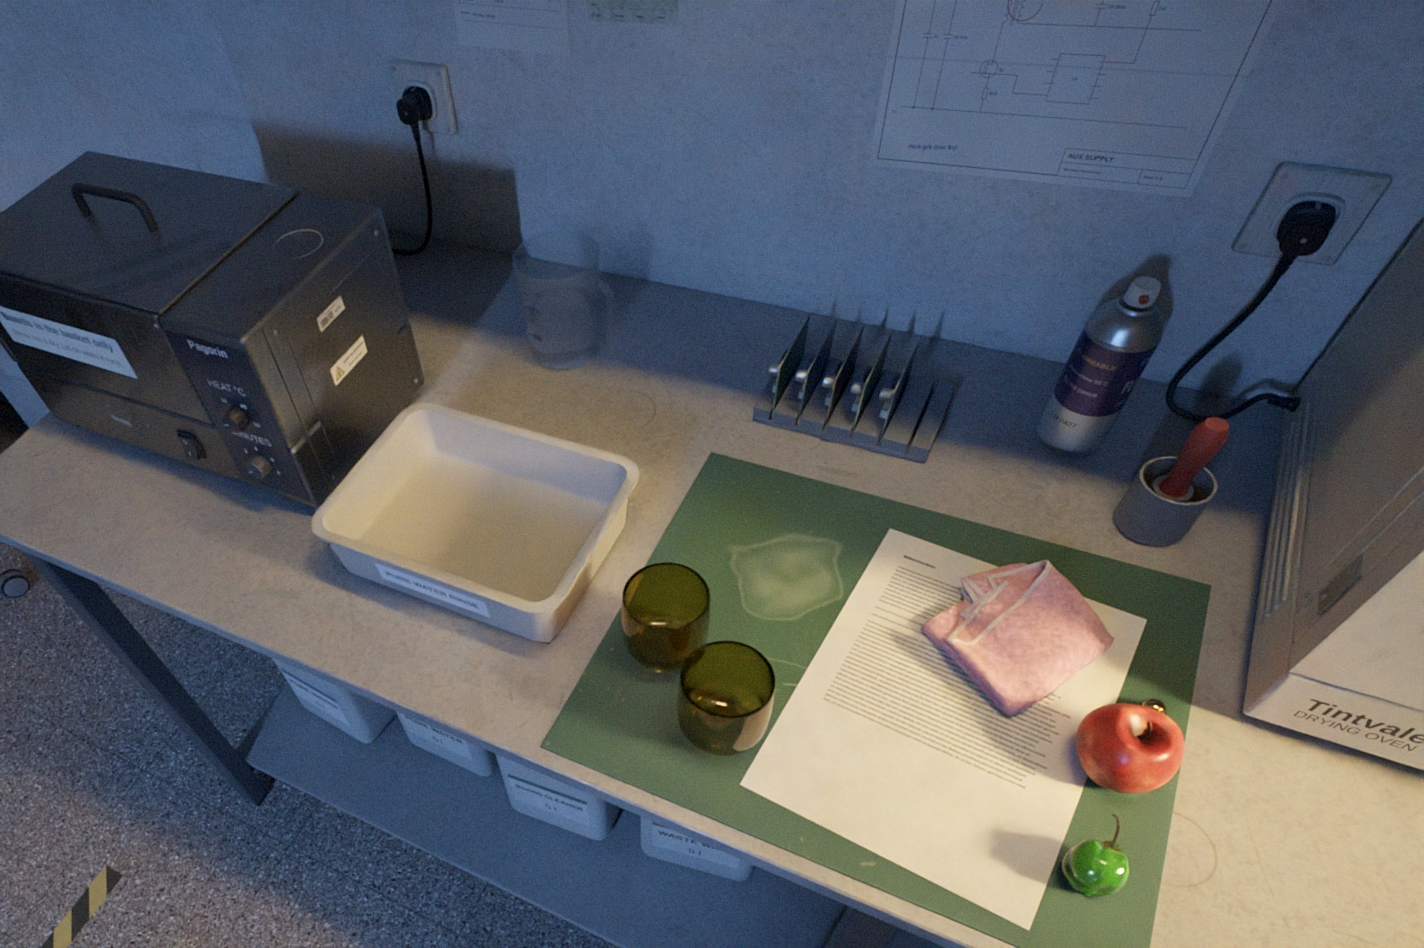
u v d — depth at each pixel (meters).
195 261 0.886
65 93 1.556
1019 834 0.711
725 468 0.975
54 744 1.975
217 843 1.791
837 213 1.001
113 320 0.886
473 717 0.835
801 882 0.726
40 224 0.967
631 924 1.465
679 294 1.163
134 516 1.045
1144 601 0.820
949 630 0.813
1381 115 0.728
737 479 0.964
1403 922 0.646
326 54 1.155
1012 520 0.892
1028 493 0.909
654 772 0.779
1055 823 0.713
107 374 0.980
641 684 0.831
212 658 2.060
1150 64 0.771
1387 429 0.666
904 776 0.750
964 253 0.970
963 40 0.821
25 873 1.803
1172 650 0.788
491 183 1.189
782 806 0.748
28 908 1.759
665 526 0.940
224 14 1.182
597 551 0.880
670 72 0.968
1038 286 0.960
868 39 0.857
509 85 1.069
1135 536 0.854
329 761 1.706
